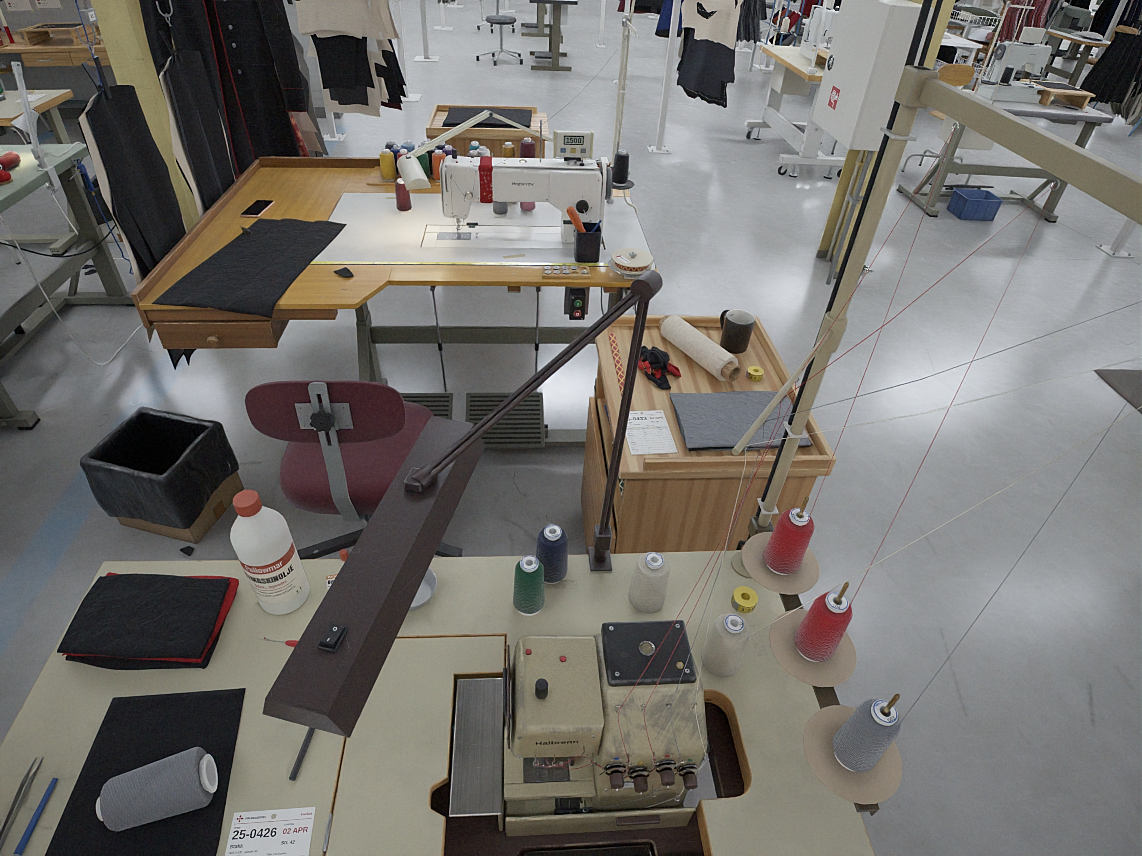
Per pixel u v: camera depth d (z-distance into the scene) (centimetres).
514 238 218.8
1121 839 151.3
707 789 159.1
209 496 208.8
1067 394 299.5
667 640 85.2
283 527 96.5
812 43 509.7
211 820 80.4
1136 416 288.7
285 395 141.9
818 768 77.4
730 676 99.9
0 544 204.9
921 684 183.0
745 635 93.9
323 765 86.8
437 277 195.2
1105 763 166.0
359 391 142.8
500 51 799.3
